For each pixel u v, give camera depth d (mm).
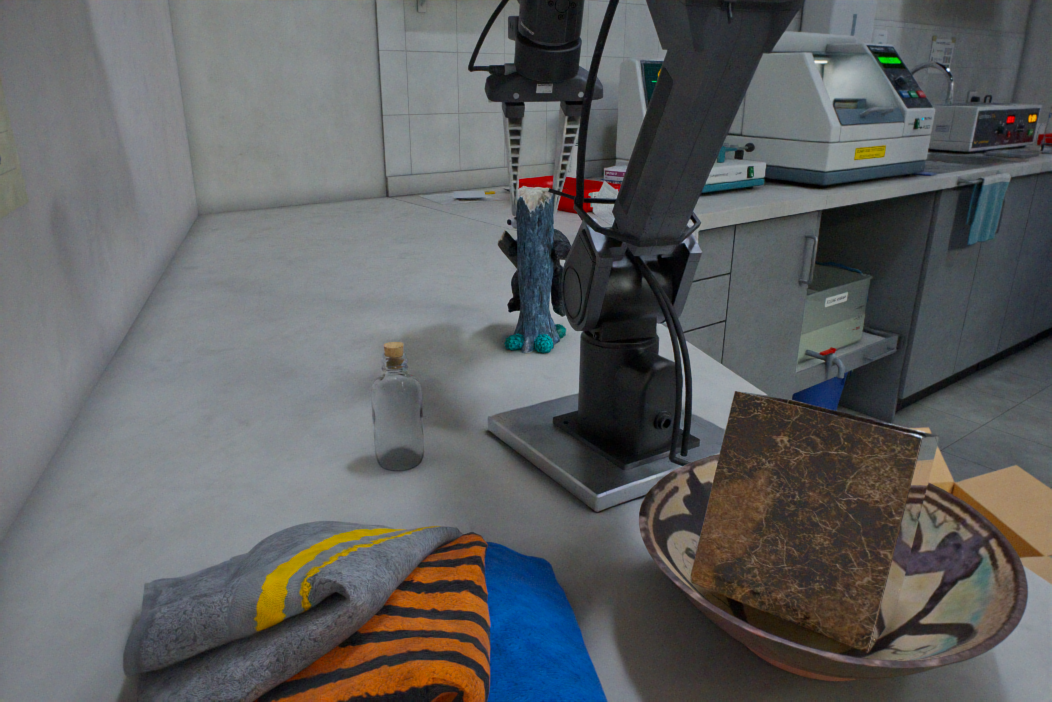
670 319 553
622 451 594
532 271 845
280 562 352
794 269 2075
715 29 408
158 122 1276
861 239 2733
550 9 669
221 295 1071
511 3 2011
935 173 2479
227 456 622
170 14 1540
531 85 724
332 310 1008
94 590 460
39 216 644
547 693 339
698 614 444
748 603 372
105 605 447
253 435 659
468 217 1672
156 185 1201
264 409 710
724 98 445
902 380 2732
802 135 2136
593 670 374
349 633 336
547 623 396
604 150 2358
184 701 325
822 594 354
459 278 1171
